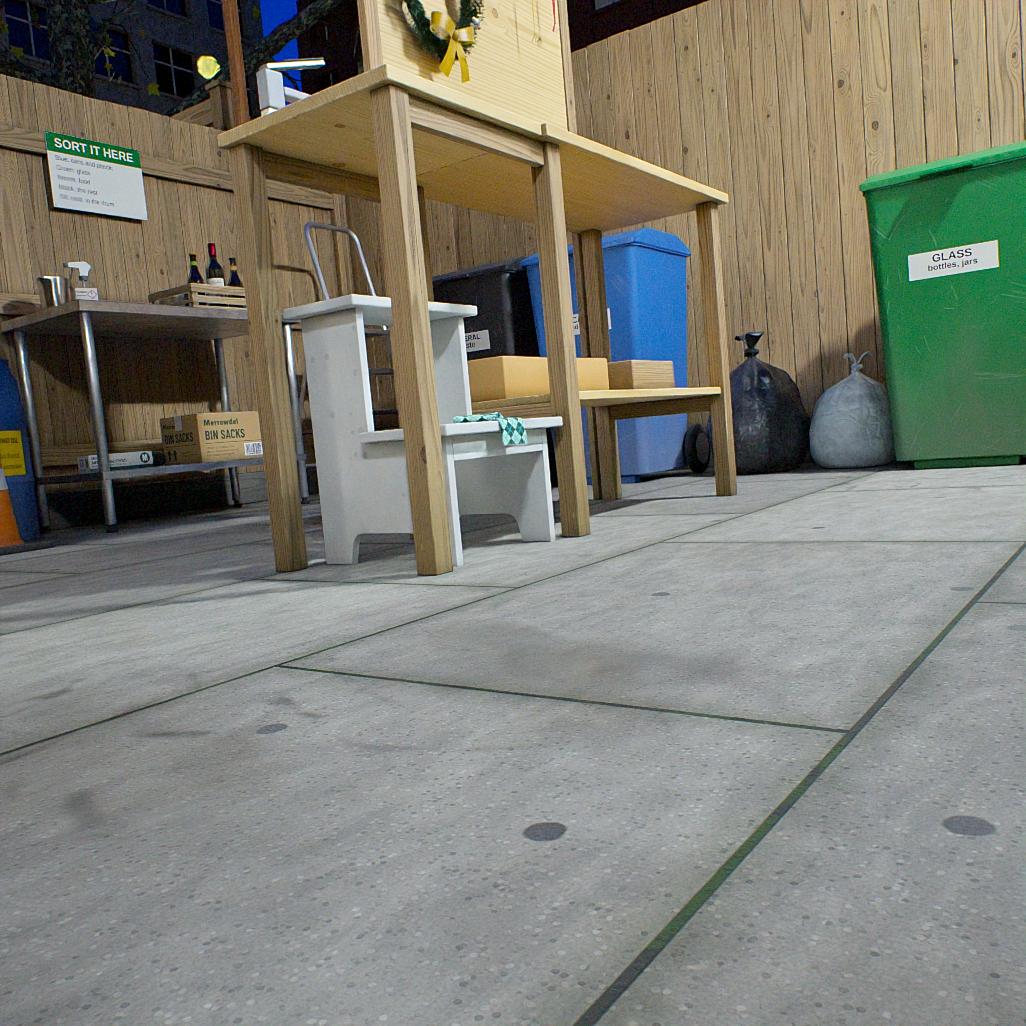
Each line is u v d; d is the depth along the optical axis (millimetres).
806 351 3684
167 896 481
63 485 3777
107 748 747
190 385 4271
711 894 434
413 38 2178
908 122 3370
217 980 399
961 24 3234
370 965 400
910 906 409
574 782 587
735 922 408
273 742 724
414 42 2181
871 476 2781
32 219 3700
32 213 3701
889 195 2777
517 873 472
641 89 3962
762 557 1424
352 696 837
